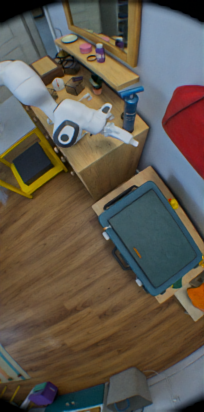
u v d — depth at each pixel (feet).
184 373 4.166
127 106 2.296
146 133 3.212
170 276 3.070
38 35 4.638
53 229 5.777
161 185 4.083
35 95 1.763
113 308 5.375
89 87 3.210
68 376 5.081
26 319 5.467
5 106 3.326
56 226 5.782
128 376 4.530
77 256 5.637
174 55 1.399
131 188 3.833
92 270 5.560
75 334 5.323
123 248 3.294
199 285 3.967
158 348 5.074
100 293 5.459
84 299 5.463
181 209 3.993
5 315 5.518
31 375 5.126
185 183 3.300
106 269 5.539
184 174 3.130
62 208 5.836
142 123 3.041
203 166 1.969
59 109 1.907
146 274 3.099
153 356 5.038
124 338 5.214
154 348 5.086
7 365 5.202
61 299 5.501
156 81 2.031
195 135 1.746
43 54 5.772
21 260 5.723
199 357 4.475
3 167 6.160
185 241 3.125
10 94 6.392
